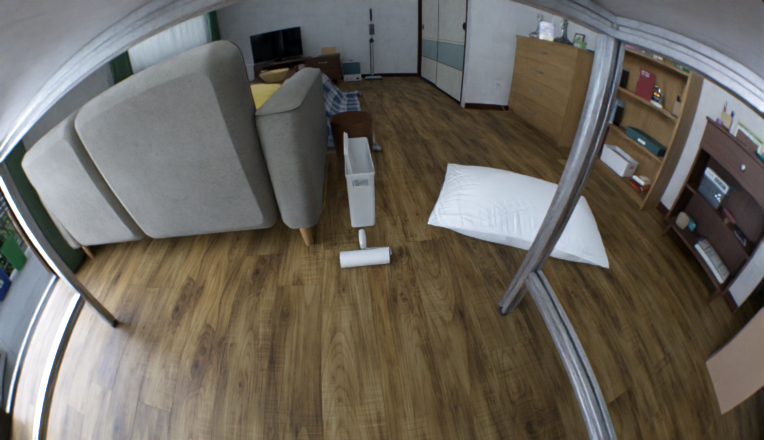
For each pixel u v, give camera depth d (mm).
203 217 735
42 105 145
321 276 840
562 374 515
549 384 503
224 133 539
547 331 626
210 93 457
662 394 327
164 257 904
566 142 1619
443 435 455
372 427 484
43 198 487
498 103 2220
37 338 419
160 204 664
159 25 166
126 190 593
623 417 346
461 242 933
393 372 592
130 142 484
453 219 884
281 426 476
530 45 1602
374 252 844
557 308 463
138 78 388
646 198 974
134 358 545
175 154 550
